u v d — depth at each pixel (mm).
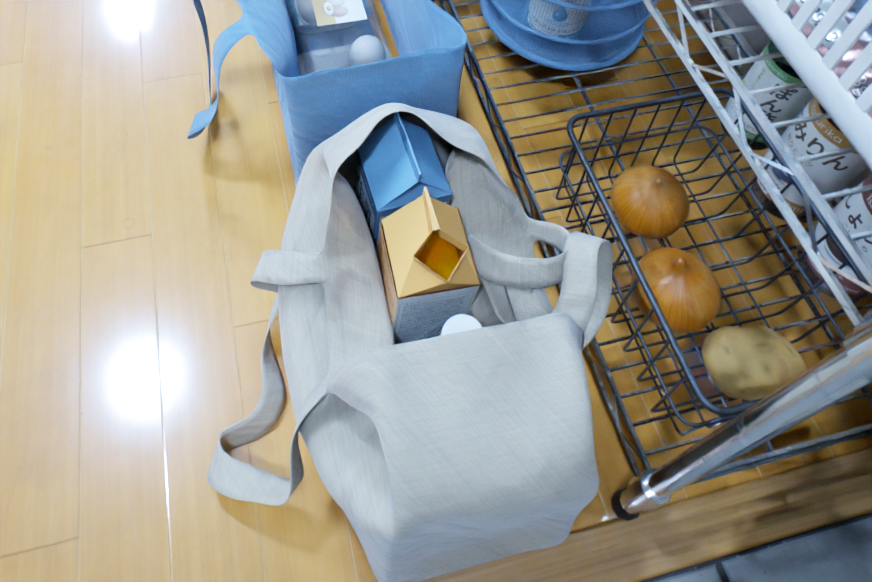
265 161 903
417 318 654
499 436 532
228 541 655
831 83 412
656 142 931
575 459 537
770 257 835
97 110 947
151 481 684
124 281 804
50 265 814
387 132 685
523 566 644
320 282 657
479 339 558
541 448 533
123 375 743
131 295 795
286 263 666
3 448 699
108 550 649
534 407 545
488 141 927
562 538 640
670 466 568
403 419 525
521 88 981
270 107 955
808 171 703
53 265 814
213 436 709
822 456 707
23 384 735
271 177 889
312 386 629
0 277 805
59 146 912
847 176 690
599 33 923
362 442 597
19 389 732
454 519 531
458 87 752
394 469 516
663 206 714
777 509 675
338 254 657
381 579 611
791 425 435
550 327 579
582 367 564
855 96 409
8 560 644
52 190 873
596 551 652
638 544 656
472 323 571
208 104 956
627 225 733
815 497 682
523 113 956
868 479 692
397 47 1022
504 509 533
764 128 418
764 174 427
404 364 545
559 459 533
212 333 770
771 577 646
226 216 856
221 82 979
